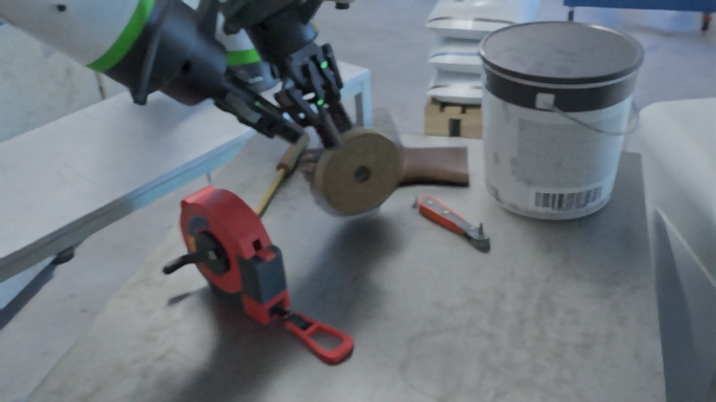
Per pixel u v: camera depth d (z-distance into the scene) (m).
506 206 0.920
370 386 0.679
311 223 0.921
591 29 0.910
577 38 0.885
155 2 0.625
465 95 2.766
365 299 0.787
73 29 0.586
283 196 0.981
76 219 1.106
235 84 0.722
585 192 0.876
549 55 0.841
